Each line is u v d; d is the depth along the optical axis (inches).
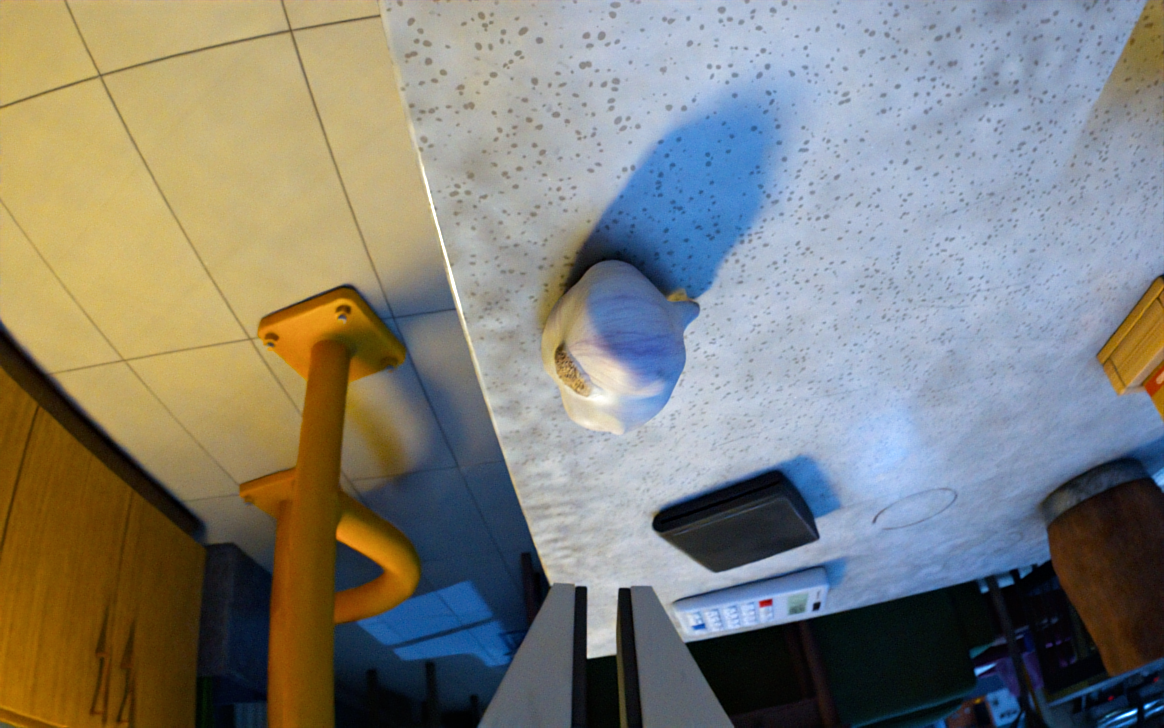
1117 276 13.74
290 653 36.78
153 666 52.14
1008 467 21.57
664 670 3.69
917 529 24.55
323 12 31.06
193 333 46.75
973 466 20.73
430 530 82.73
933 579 31.61
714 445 15.95
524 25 7.02
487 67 7.33
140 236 38.25
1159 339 14.26
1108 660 22.23
